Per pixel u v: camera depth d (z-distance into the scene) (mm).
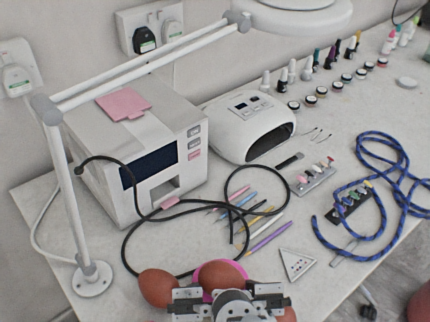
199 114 684
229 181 815
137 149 607
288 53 1207
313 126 971
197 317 500
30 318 1119
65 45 697
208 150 888
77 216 495
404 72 1196
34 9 625
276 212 746
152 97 720
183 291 499
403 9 1593
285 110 882
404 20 1512
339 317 1346
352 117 1006
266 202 774
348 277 653
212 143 871
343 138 938
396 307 1380
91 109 685
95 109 685
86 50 732
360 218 751
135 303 606
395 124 988
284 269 660
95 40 732
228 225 723
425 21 1415
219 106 880
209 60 980
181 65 924
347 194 798
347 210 756
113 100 696
